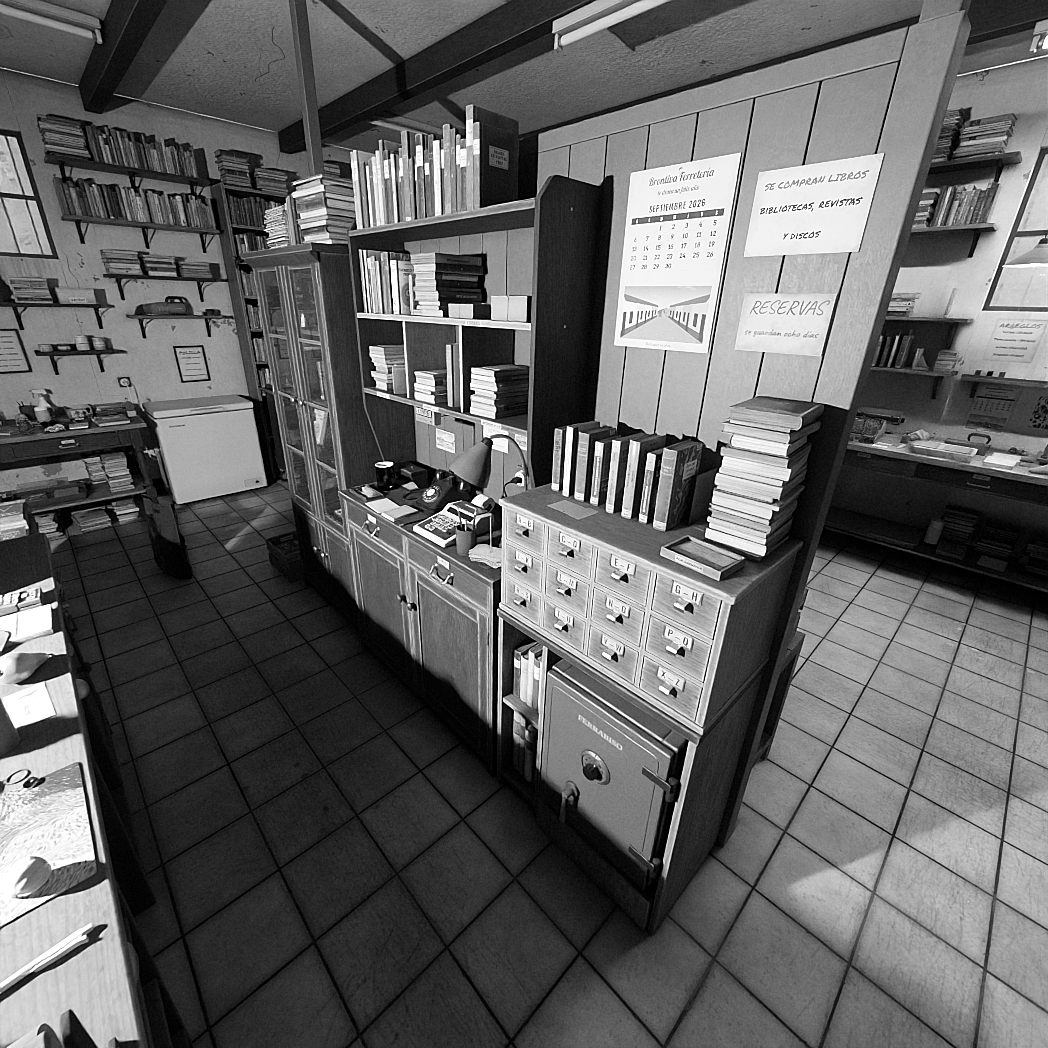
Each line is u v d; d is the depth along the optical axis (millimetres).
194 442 4394
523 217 1484
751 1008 1366
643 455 1344
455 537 1862
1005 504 3560
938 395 3671
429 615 2065
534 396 1517
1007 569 3333
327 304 2121
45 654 1192
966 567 3356
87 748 985
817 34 2767
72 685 1129
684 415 1450
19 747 972
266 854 1713
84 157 3706
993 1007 1380
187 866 1671
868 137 1006
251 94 3783
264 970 1418
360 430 2402
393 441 2465
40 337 3962
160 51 3151
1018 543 3563
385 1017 1331
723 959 1467
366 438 2437
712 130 1207
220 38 2974
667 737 1291
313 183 2077
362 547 2390
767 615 1297
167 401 4532
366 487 2404
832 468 1207
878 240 1035
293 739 2162
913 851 1775
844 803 1943
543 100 3756
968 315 3448
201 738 2156
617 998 1379
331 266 2086
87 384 4242
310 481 2763
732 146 1185
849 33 2749
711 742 1296
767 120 1121
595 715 1407
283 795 1918
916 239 3540
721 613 1073
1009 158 3012
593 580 1327
